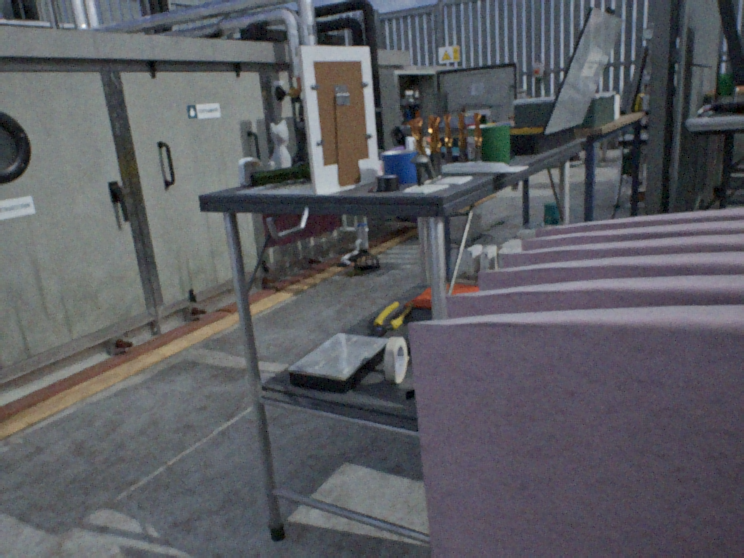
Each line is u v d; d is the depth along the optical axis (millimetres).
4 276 2025
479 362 590
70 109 2178
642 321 513
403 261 3579
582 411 550
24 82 2033
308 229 1444
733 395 480
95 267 2312
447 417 636
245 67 2922
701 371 486
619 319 527
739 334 461
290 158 1289
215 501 1488
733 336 463
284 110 3193
